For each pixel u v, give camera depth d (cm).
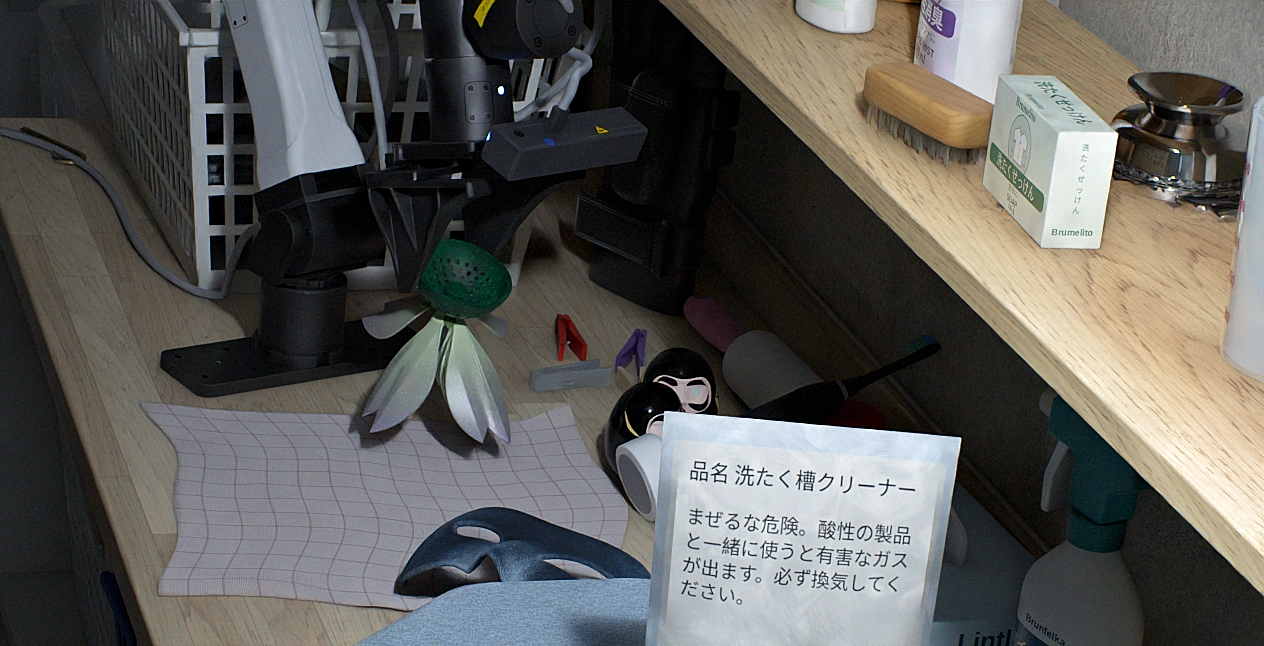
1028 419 220.6
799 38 199.4
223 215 261.4
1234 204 177.2
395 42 250.3
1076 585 190.6
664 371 236.4
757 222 269.8
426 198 224.3
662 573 170.3
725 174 277.0
